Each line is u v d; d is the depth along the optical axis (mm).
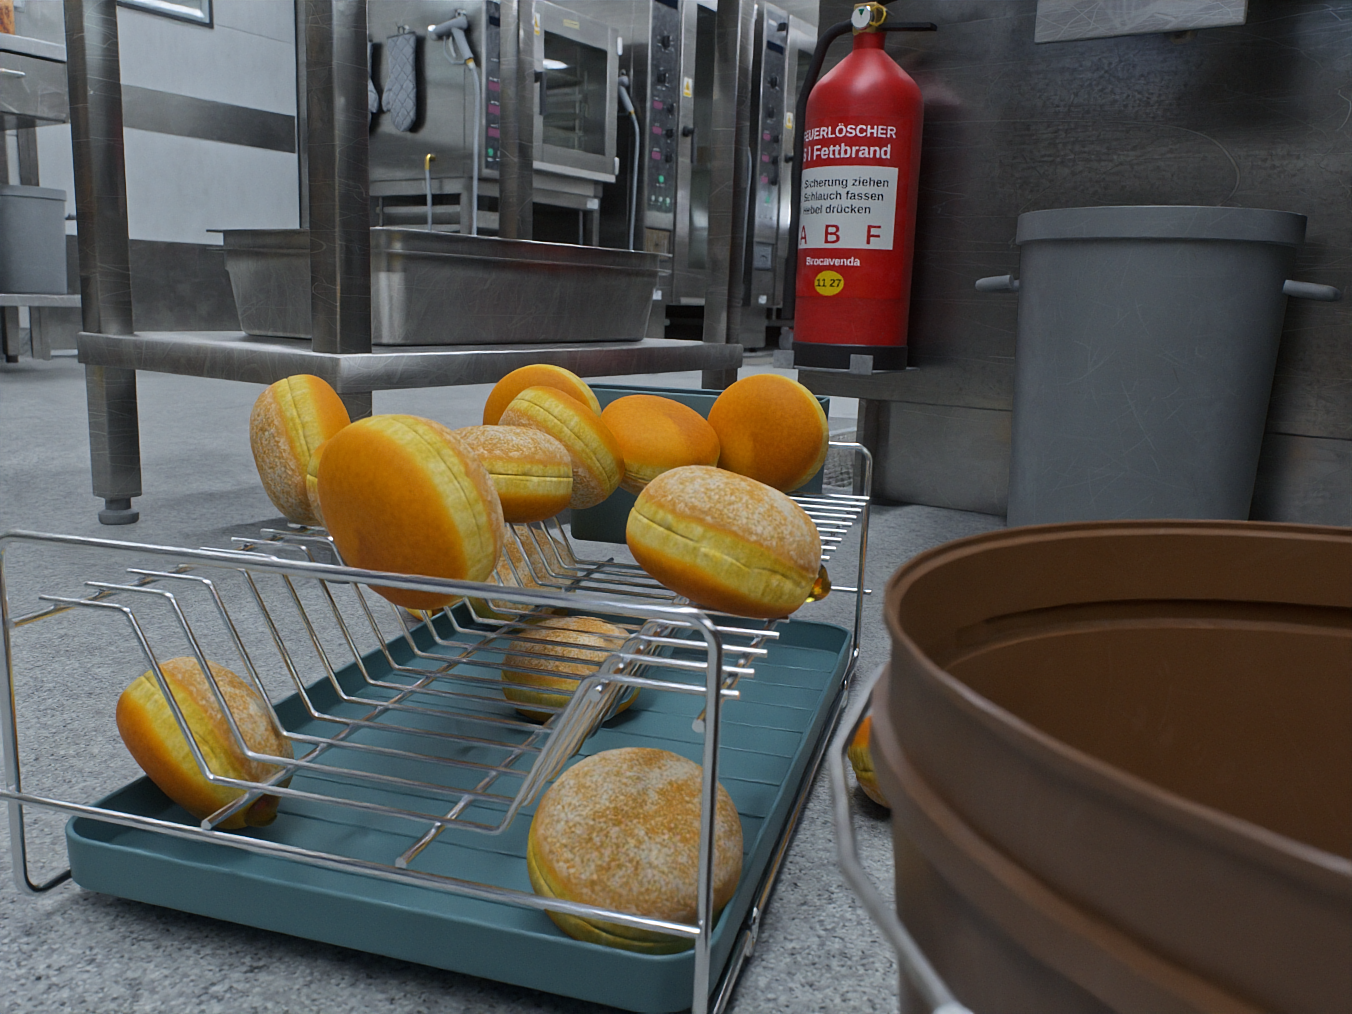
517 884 494
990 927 192
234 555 414
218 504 1414
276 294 1255
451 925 426
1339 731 360
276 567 407
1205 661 364
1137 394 1090
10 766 462
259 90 4381
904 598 272
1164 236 1049
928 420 1562
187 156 4166
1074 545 348
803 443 771
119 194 1224
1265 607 366
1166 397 1082
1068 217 1102
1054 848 173
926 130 1461
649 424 747
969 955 201
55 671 794
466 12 4158
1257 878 144
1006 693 337
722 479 472
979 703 186
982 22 1403
